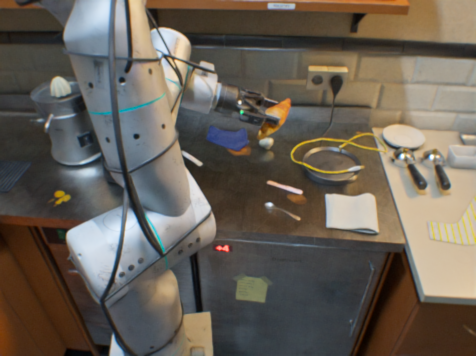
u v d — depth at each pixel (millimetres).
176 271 1227
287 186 1149
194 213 575
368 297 1177
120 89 459
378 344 1284
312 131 1402
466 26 1211
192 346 799
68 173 1219
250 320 1325
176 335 686
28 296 1325
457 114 1407
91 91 464
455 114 1407
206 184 1171
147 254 535
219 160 1268
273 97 1436
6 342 1210
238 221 1046
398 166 1274
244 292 1225
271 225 1033
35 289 1349
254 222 1043
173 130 532
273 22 1270
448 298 893
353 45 1282
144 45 463
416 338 1063
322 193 1134
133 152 496
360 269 1100
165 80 735
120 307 571
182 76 822
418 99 1384
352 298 1188
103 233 521
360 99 1407
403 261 1101
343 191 1140
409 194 1166
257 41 1306
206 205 587
